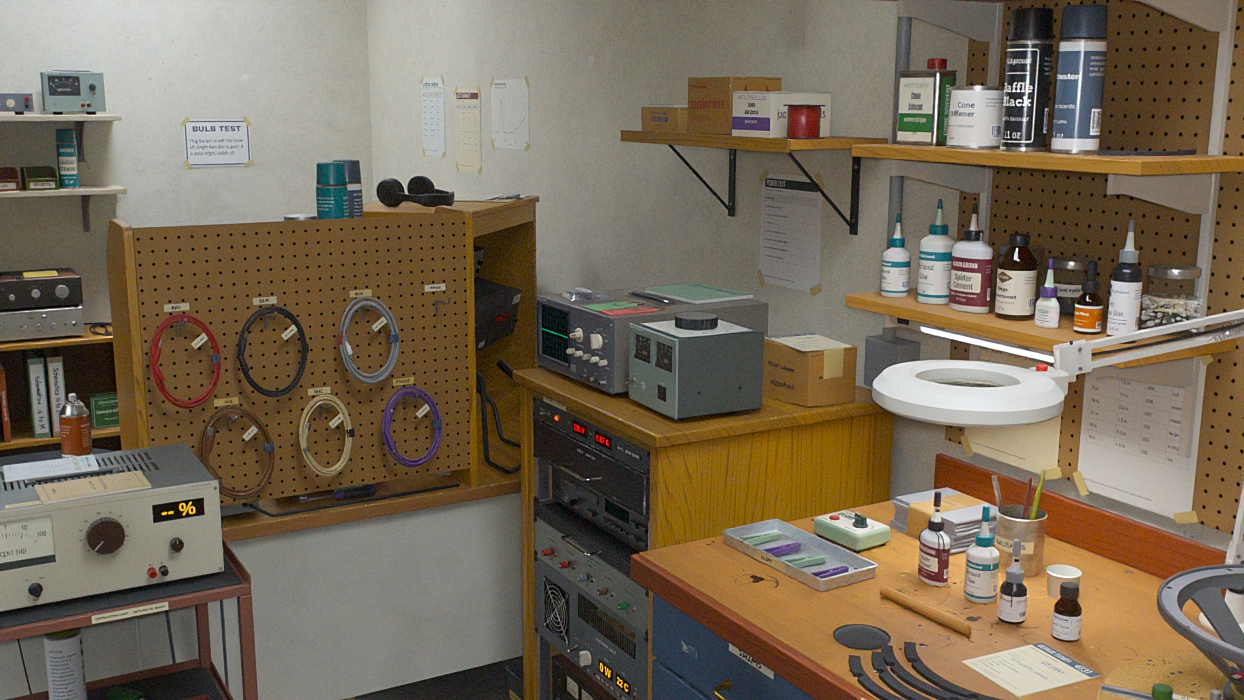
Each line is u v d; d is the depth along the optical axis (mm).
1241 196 1782
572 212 3626
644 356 2284
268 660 2715
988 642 1708
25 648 2457
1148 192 1739
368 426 2718
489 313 3348
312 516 2687
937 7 2056
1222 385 1837
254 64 4816
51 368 4364
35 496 2056
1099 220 1998
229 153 4826
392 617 2849
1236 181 1786
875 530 2051
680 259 3142
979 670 1619
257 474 2611
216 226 2478
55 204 4547
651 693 2258
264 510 2655
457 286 2766
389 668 2869
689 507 2204
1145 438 1961
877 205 2486
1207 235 1821
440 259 2734
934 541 1890
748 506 2273
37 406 4363
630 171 3315
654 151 3200
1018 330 1838
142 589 2127
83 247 4621
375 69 4978
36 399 4357
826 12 2563
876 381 1562
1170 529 1967
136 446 2512
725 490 2239
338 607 2777
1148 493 1966
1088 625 1765
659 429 2166
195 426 2528
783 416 2264
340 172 2620
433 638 2913
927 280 2059
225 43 4748
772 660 1703
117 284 2523
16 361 4559
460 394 2817
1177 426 1908
